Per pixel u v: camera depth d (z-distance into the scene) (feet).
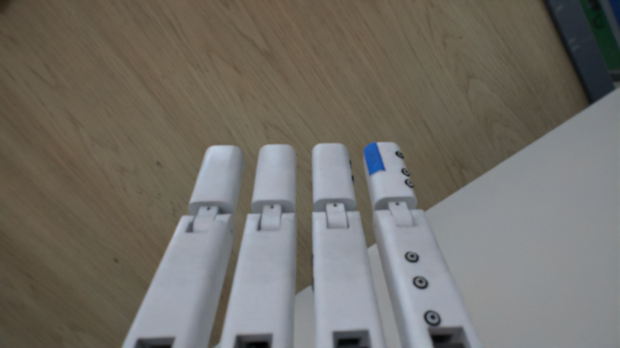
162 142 1.788
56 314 2.041
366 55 1.719
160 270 0.267
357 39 1.696
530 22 1.716
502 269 1.013
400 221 0.324
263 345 0.249
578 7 1.671
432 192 1.947
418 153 1.877
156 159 1.812
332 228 0.320
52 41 1.628
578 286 0.832
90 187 1.835
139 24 1.627
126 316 2.070
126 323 2.083
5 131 1.732
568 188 1.119
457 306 0.239
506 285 0.959
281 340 0.220
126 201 1.868
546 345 0.766
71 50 1.643
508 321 0.868
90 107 1.721
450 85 1.783
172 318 0.232
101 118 1.738
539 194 1.179
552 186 1.173
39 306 2.020
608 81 1.781
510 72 1.780
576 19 1.686
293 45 1.688
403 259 0.275
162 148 1.797
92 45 1.641
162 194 1.867
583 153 1.214
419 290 0.251
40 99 1.698
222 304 2.081
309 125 1.803
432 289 0.251
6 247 1.906
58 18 1.602
